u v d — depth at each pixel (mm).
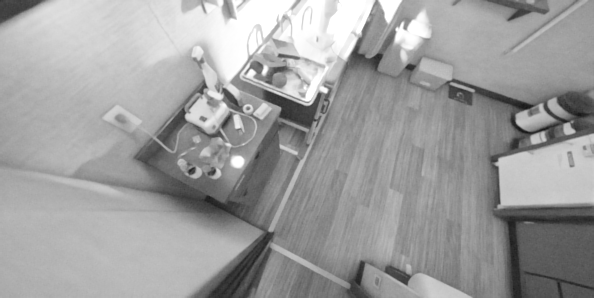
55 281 219
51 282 215
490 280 1401
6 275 199
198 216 868
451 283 1381
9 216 284
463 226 1560
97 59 505
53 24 410
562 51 1602
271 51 916
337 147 1823
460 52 1936
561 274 1146
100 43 497
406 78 2273
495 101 2180
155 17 597
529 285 1258
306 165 1727
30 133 445
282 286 1325
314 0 1496
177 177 759
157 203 746
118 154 669
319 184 1656
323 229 1499
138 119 679
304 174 1689
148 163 778
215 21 834
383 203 1610
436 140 1911
